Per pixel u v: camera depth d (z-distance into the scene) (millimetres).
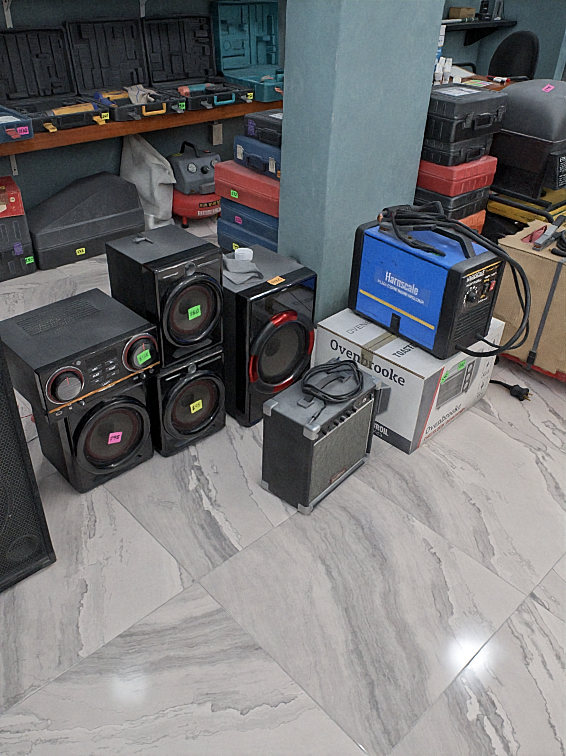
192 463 1981
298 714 1348
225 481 1921
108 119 2869
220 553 1695
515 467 2023
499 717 1358
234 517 1803
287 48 2246
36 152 3098
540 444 2122
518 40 4396
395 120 2460
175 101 3038
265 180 2688
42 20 2856
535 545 1759
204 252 1751
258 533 1758
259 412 2134
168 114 3060
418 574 1663
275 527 1778
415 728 1333
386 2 2150
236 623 1523
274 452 1780
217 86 3358
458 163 2686
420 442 2072
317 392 1729
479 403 2301
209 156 3480
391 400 2009
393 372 1956
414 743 1307
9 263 2922
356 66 2185
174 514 1804
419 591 1619
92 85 3084
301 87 2266
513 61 4457
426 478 1966
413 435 2002
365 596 1601
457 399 2146
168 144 3594
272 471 1825
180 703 1358
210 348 1923
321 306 2653
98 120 2789
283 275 1993
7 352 1633
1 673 1396
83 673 1405
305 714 1349
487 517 1840
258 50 3661
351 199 2483
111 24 3066
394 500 1882
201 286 1792
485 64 5356
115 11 3063
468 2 4980
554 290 2184
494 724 1345
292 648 1475
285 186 2513
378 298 2051
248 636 1496
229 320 1963
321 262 2527
